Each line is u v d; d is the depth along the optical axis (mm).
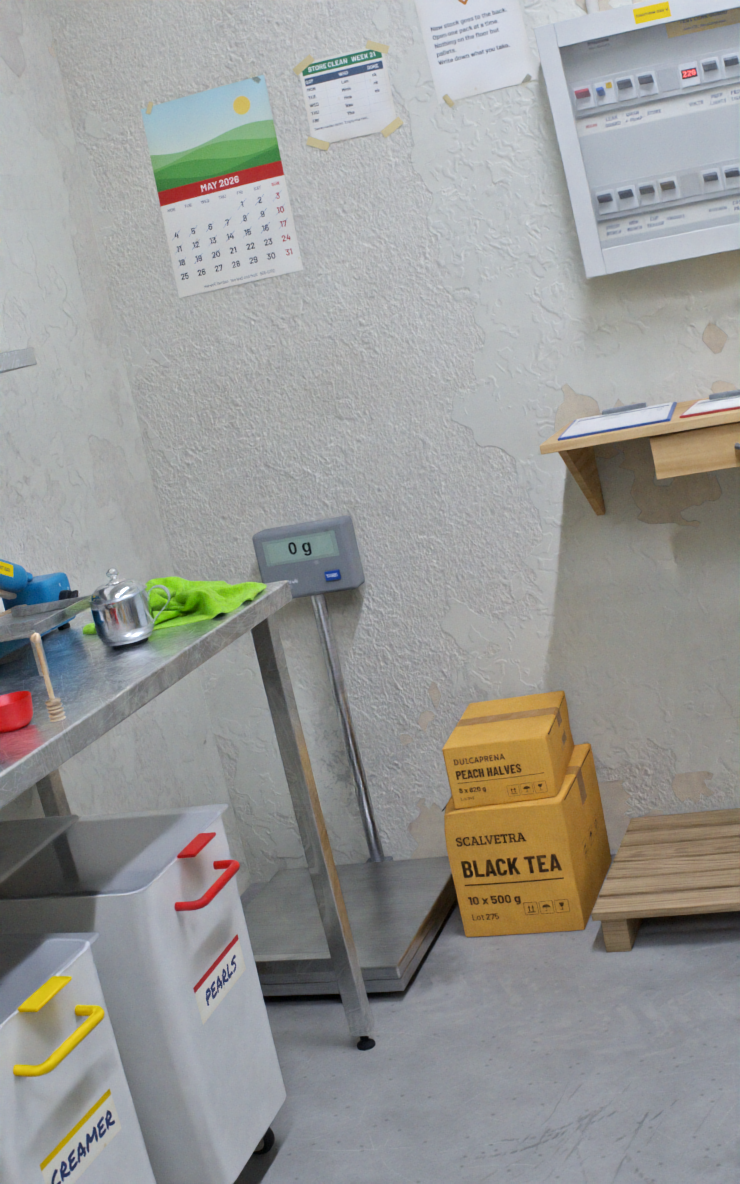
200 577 3214
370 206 2883
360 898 2946
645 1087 2138
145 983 1860
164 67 2937
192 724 3214
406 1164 2073
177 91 2942
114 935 1852
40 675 1974
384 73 2800
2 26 2797
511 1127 2113
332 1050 2481
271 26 2845
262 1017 2116
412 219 2864
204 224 2998
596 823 2929
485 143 2779
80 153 3045
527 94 2729
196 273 3032
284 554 3038
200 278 3032
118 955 1859
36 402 2771
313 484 3075
